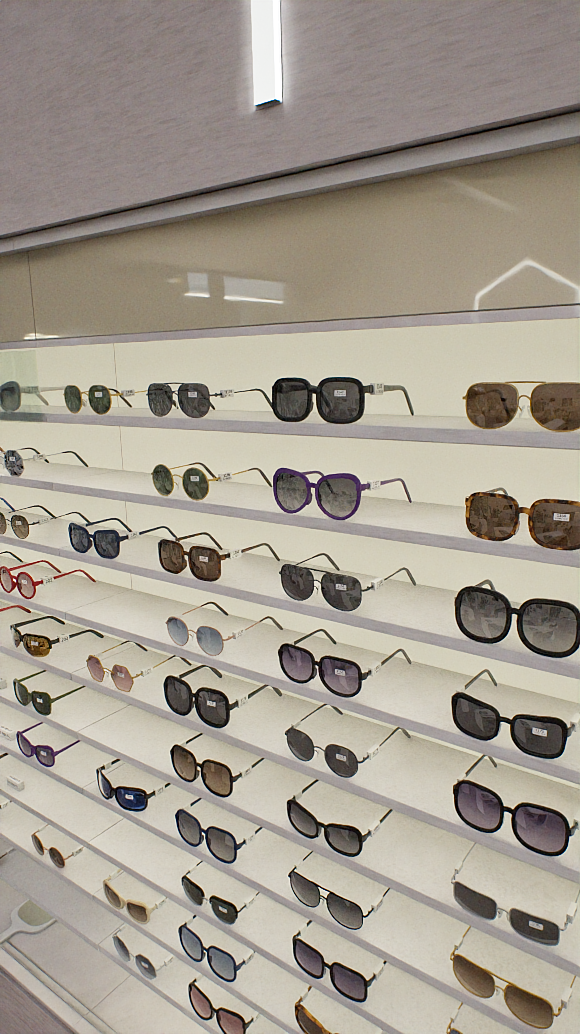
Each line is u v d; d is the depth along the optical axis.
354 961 1.098
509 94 0.628
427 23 0.659
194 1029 1.398
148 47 0.866
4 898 1.758
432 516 0.892
